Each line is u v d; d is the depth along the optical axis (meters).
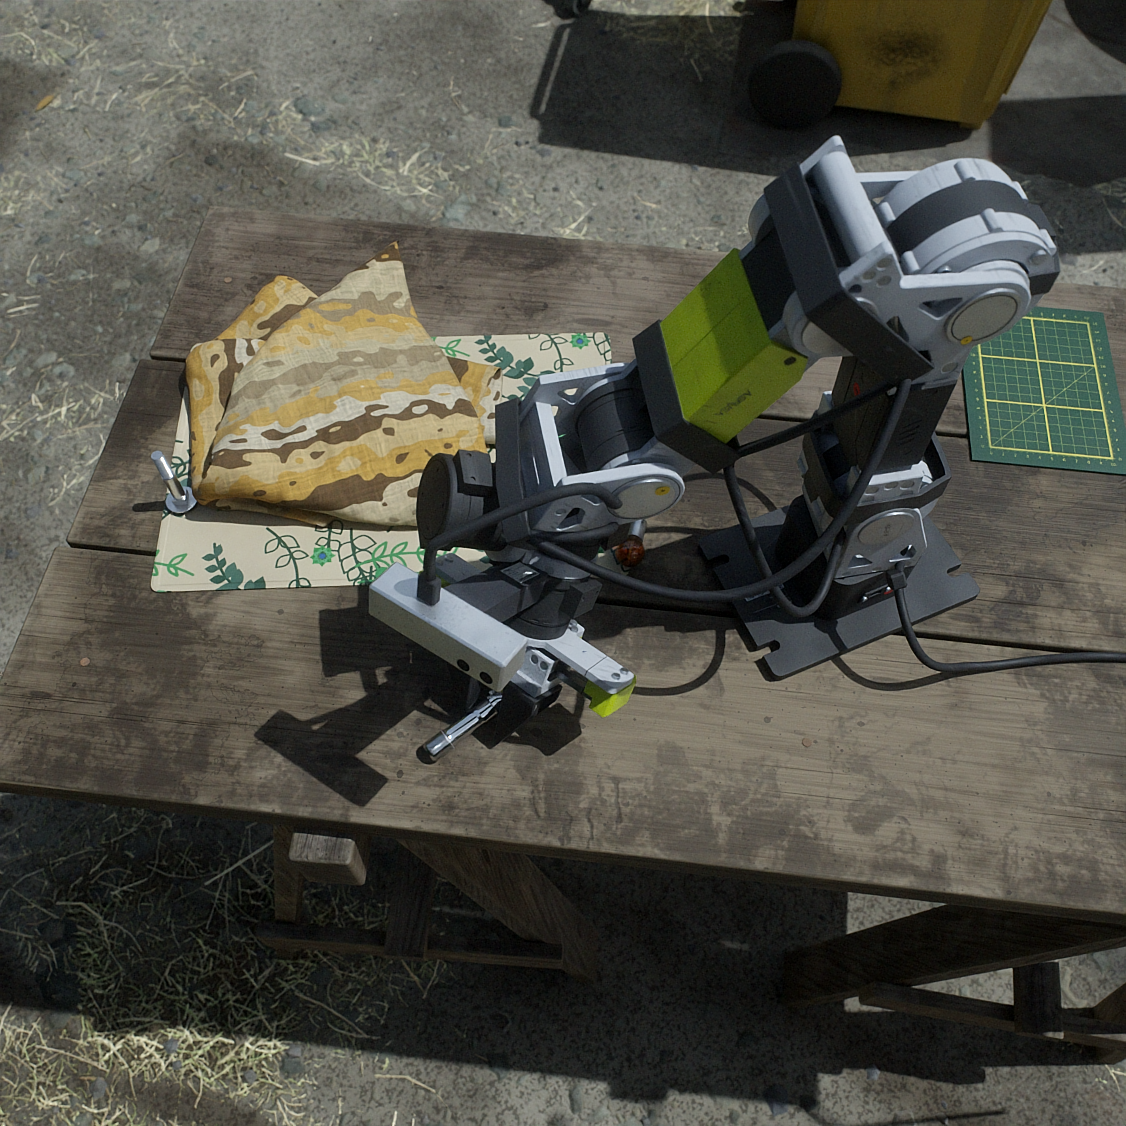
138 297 2.032
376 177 2.207
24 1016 1.394
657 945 1.447
